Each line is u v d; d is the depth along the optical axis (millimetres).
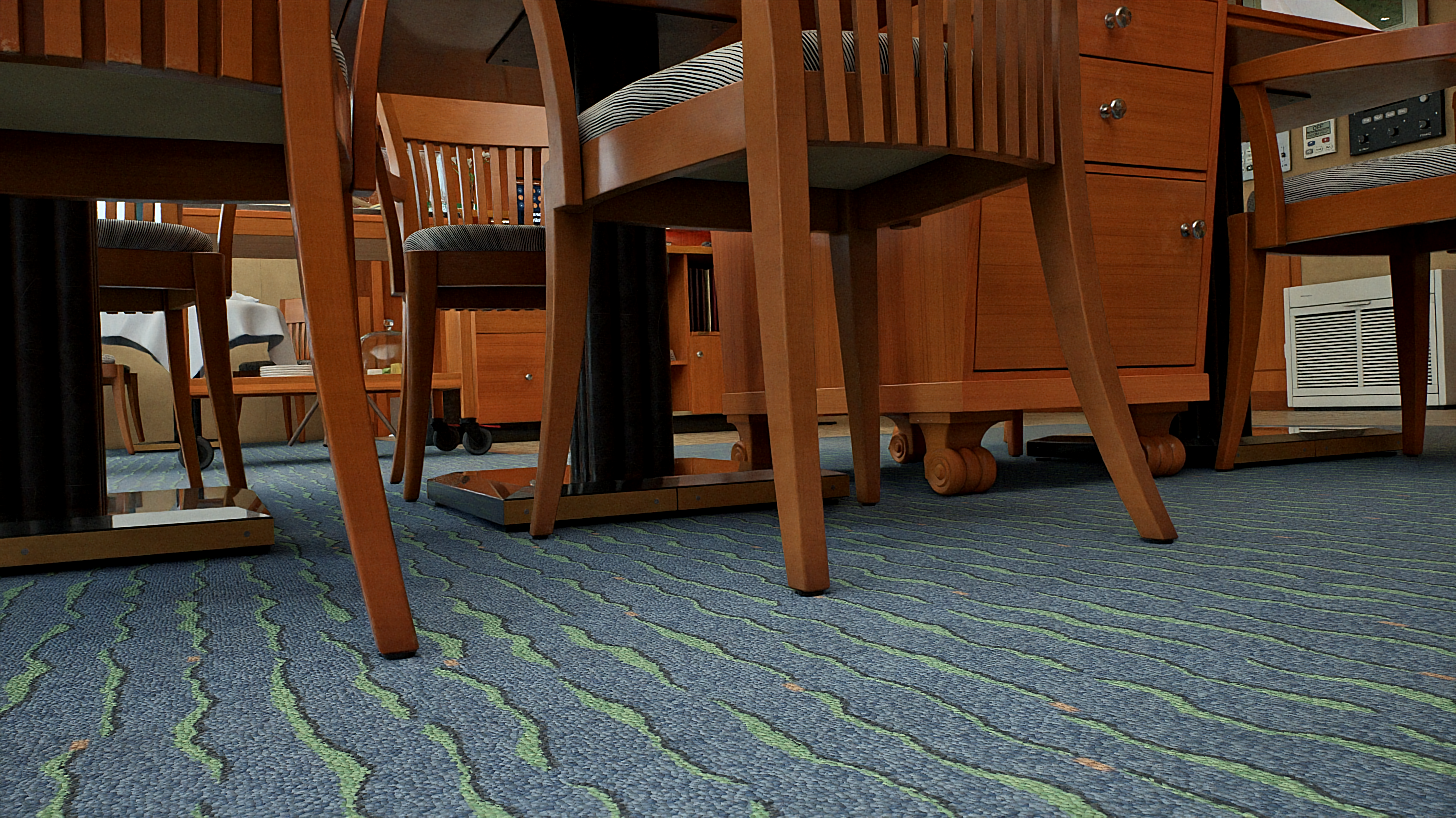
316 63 719
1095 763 440
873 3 930
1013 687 557
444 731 517
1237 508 1306
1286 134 5398
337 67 851
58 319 1287
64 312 1286
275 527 1508
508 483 1442
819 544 847
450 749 490
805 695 557
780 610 782
